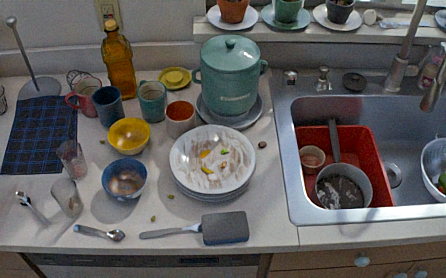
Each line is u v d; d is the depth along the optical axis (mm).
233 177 995
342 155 1376
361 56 1289
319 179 1265
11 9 1141
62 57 1269
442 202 1180
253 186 1032
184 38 1253
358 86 1239
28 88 1259
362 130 1301
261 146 1104
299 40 1159
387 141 1396
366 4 1221
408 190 1284
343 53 1280
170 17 1193
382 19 1168
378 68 1326
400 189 1288
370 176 1261
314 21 1177
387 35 1142
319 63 1312
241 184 973
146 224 964
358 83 1247
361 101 1255
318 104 1263
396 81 1222
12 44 1241
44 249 932
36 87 1234
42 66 1293
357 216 967
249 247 927
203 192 960
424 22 1177
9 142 1118
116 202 1003
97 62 1291
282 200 1004
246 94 1073
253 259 1002
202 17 1189
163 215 980
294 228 954
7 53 1244
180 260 997
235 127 1129
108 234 937
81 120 1183
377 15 1163
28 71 1306
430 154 1294
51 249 931
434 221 954
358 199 1244
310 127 1290
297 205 991
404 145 1399
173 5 1162
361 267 1102
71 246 924
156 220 971
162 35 1242
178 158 1029
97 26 1208
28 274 1112
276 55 1286
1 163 1081
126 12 1175
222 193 976
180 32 1236
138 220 971
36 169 1063
